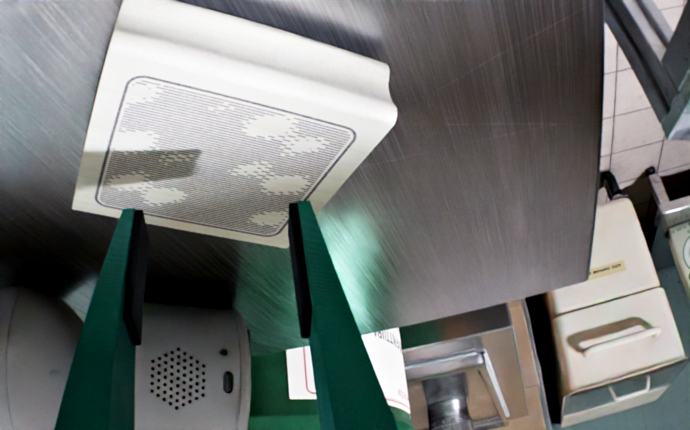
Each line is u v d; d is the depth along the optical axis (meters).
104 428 0.090
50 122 0.175
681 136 0.416
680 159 1.820
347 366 0.107
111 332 0.107
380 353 0.541
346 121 0.153
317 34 0.160
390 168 0.218
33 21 0.139
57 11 0.138
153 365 0.247
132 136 0.148
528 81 0.184
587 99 0.193
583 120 0.203
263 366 0.479
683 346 1.971
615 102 1.544
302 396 0.470
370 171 0.219
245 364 0.264
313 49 0.152
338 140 0.159
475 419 1.245
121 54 0.123
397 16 0.157
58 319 0.248
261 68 0.139
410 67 0.175
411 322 0.355
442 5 0.155
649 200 2.043
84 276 0.268
